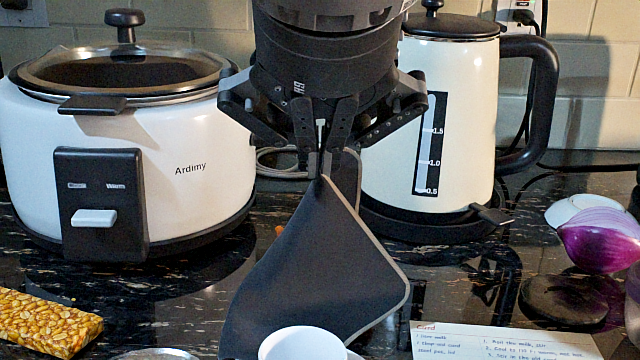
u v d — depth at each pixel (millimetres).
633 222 603
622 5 863
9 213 685
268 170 811
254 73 338
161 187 555
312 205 437
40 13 833
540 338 517
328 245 453
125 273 584
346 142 401
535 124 693
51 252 613
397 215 665
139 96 549
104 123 520
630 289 491
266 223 686
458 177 643
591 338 520
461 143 632
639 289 480
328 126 380
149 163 542
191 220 584
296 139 389
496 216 633
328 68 291
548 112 684
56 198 553
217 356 459
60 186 528
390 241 660
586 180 836
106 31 851
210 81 584
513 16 852
